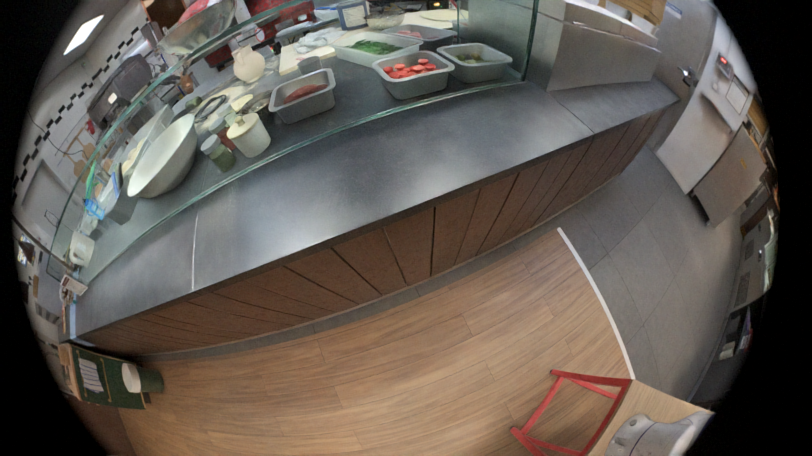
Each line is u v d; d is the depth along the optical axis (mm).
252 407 850
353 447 734
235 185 448
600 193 1299
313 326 1119
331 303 866
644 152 1436
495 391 833
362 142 454
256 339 1089
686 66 534
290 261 363
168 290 327
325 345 1060
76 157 969
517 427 692
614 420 247
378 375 957
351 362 1003
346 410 861
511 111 462
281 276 518
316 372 981
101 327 261
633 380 299
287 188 417
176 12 1496
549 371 825
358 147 448
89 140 1243
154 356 963
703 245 802
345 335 1082
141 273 357
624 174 1346
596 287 992
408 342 1034
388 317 1113
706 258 731
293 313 829
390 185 389
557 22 332
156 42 1040
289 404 877
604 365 740
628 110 453
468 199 547
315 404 881
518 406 761
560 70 448
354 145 453
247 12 884
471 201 563
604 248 1099
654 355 620
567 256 1129
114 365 546
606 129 413
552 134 414
